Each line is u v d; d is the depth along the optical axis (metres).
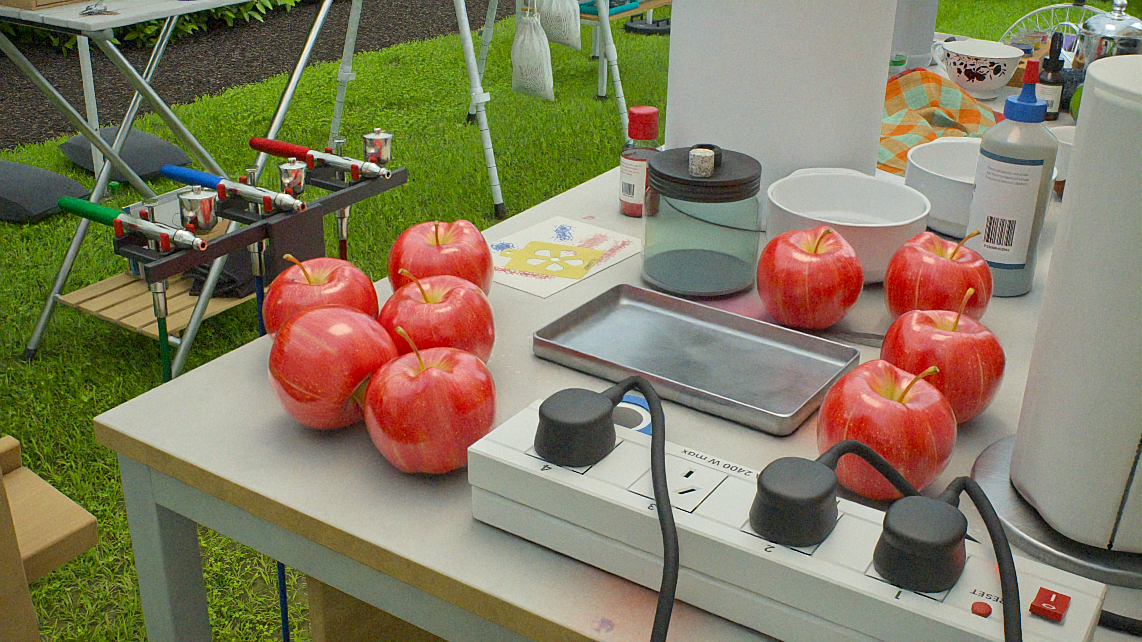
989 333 0.718
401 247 0.835
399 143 3.794
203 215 0.791
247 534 0.686
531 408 0.657
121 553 1.869
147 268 0.753
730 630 0.559
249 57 4.971
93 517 0.582
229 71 4.742
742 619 0.557
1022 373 0.805
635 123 1.036
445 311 0.734
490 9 3.884
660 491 0.565
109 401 2.268
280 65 4.861
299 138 3.874
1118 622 0.560
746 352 0.821
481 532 0.627
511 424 0.640
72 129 3.978
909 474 0.630
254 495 0.660
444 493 0.660
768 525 0.546
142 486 0.731
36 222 3.164
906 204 0.978
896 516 0.523
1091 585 0.520
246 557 1.856
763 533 0.549
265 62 4.895
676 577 0.538
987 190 0.897
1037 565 0.533
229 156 3.693
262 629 1.714
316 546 0.654
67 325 2.611
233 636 1.679
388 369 0.662
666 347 0.826
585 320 0.860
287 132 3.995
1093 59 1.499
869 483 0.638
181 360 2.265
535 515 0.607
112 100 4.317
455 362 0.665
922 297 0.819
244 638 1.684
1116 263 0.555
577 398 0.614
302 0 6.173
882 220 1.000
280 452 0.695
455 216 3.279
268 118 4.055
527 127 4.086
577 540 0.597
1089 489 0.590
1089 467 0.587
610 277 0.942
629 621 0.564
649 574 0.579
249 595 1.767
